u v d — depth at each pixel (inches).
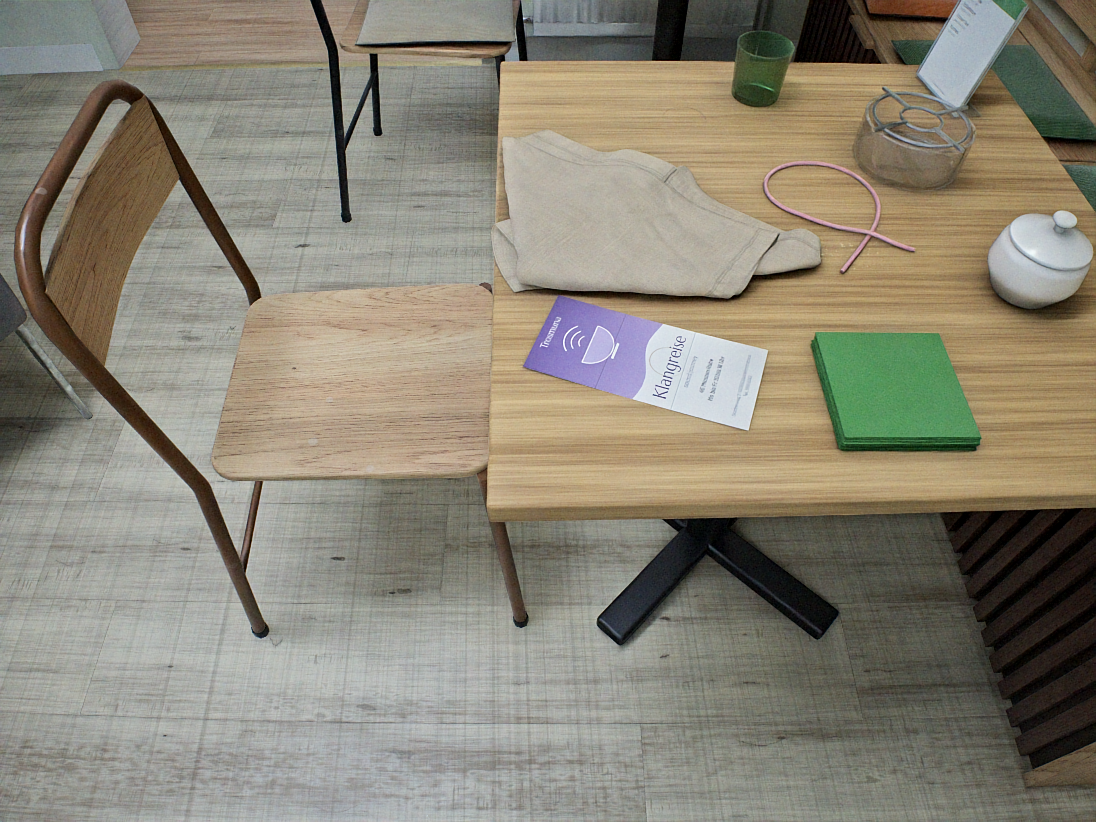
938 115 34.06
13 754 46.31
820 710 48.59
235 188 80.76
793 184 34.55
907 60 62.30
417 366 42.49
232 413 40.46
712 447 25.79
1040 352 28.50
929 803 45.13
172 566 54.37
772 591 51.82
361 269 73.14
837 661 50.53
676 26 68.55
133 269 73.15
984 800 45.17
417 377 42.02
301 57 97.39
